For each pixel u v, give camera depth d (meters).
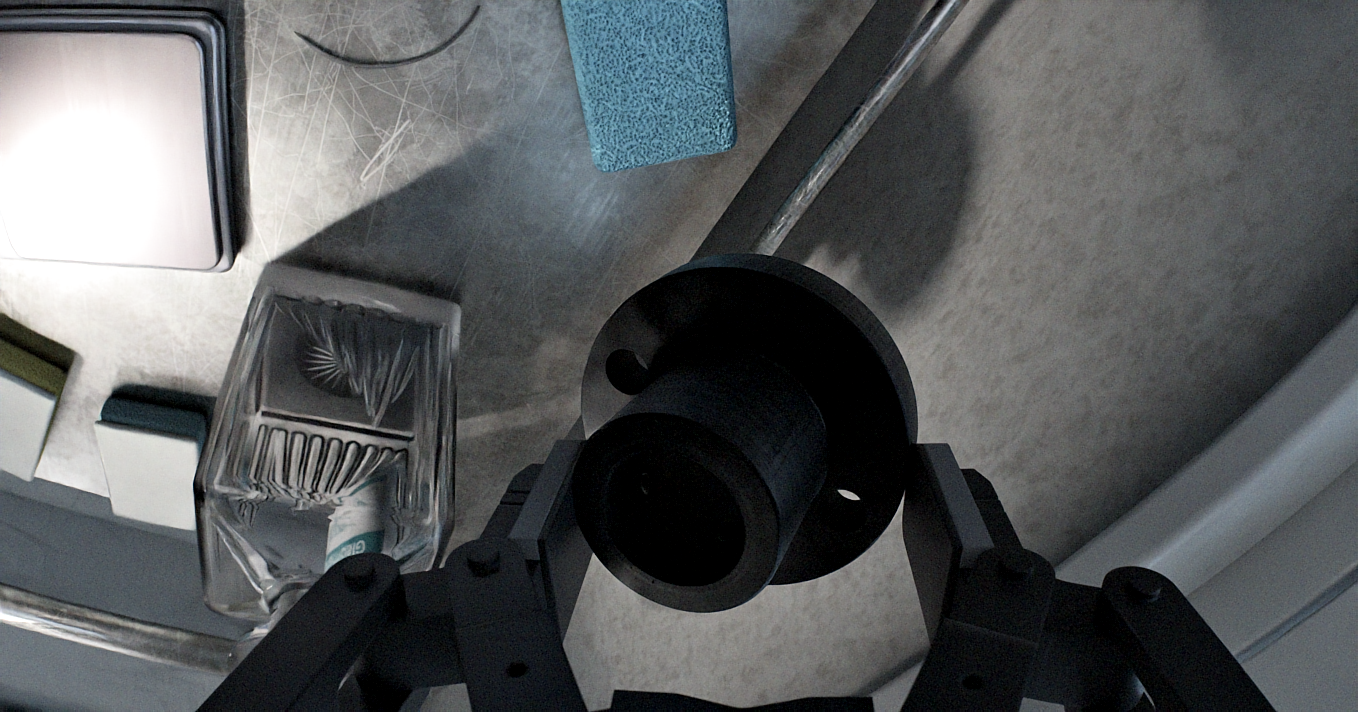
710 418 0.120
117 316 0.343
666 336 0.150
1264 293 0.194
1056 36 0.291
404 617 0.104
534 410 0.447
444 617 0.105
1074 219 0.267
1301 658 0.185
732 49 0.310
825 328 0.136
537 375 0.428
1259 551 0.207
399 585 0.106
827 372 0.139
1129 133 0.251
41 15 0.223
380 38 0.279
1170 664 0.078
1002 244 0.297
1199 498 0.181
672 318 0.149
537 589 0.116
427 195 0.335
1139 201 0.242
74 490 0.600
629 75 0.280
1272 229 0.195
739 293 0.141
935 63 0.359
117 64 0.243
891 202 0.365
